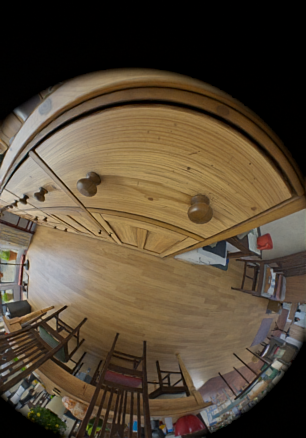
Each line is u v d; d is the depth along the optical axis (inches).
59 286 38.43
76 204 10.68
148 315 33.45
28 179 4.18
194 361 26.58
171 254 23.86
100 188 6.82
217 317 29.28
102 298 35.85
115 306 35.04
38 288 40.12
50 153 2.33
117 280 36.08
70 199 9.37
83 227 24.09
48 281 39.54
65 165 3.82
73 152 2.81
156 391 13.22
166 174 3.95
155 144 2.24
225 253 16.73
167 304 33.25
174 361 28.42
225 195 3.10
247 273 28.97
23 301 36.85
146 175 4.52
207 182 3.12
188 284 33.24
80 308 36.23
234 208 3.39
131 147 2.67
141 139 2.12
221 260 16.87
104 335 33.86
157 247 23.74
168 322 32.22
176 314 32.31
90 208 11.34
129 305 34.61
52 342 17.13
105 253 37.67
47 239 42.62
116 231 21.03
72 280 37.96
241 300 27.83
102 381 10.50
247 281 28.43
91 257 38.10
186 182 3.92
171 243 17.12
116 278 36.20
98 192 7.48
